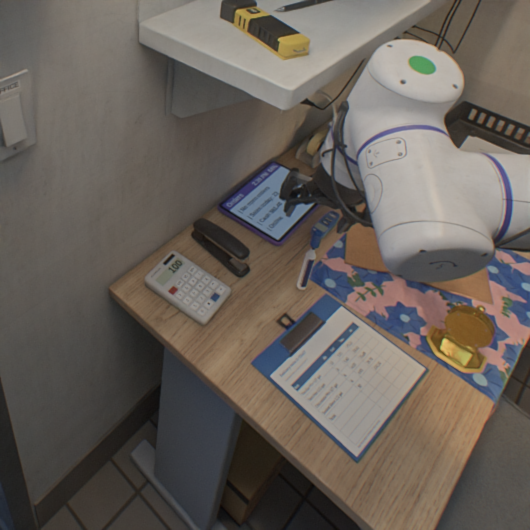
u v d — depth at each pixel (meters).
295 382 0.870
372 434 0.804
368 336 0.941
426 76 0.569
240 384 0.871
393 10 0.812
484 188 0.519
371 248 1.109
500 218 0.517
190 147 1.040
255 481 1.256
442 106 0.561
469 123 1.499
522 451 1.049
